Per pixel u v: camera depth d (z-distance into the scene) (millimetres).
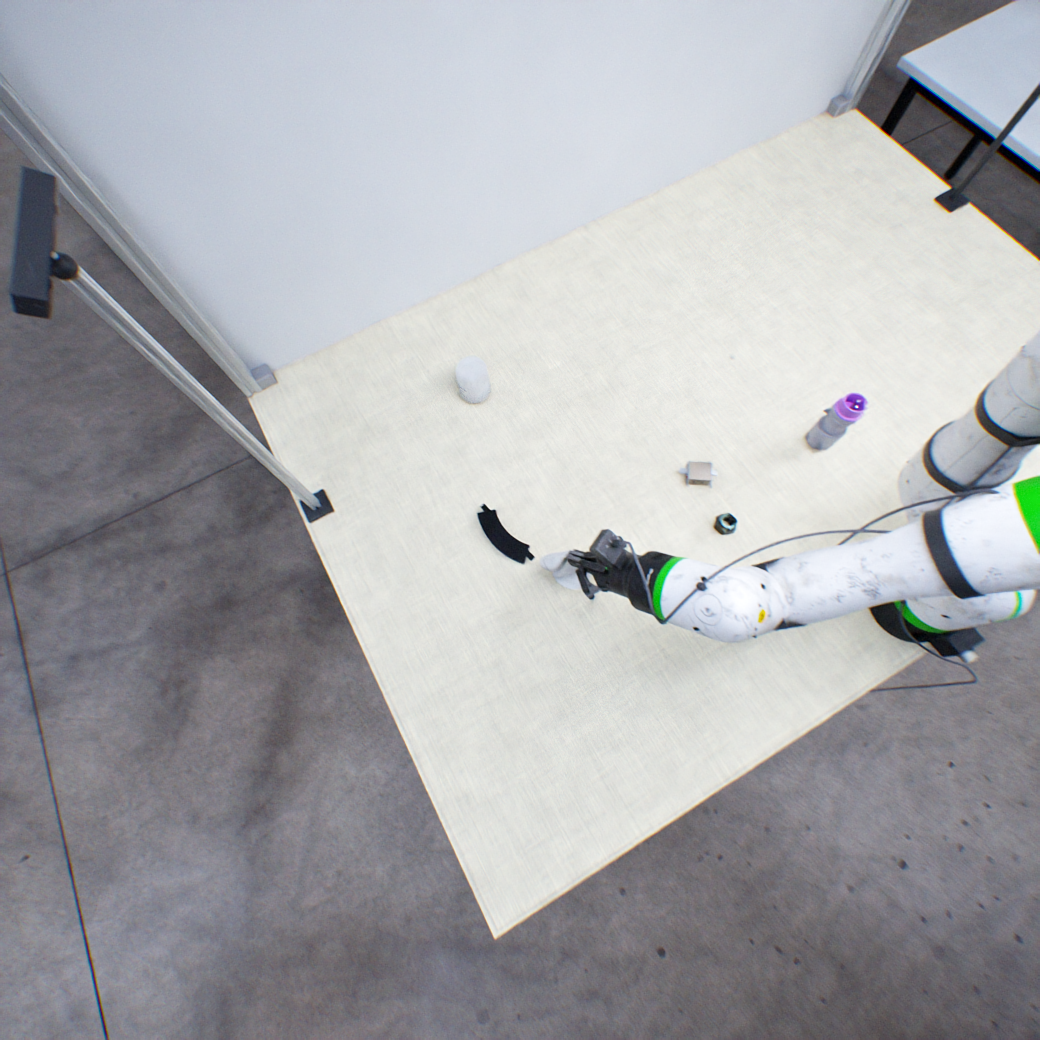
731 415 1256
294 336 1294
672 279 1398
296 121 923
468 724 1050
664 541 1159
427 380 1323
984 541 612
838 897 1593
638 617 1107
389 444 1267
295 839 1702
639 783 1003
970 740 1720
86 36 718
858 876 1608
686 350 1322
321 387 1329
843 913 1579
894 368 1281
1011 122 1250
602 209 1460
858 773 1701
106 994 1584
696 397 1276
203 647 1921
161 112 822
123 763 1799
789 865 1625
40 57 712
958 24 2897
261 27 799
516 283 1414
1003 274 1361
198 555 2040
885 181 1483
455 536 1182
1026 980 1509
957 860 1612
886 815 1659
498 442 1257
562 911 1608
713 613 736
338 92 918
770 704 1040
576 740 1032
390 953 1590
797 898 1596
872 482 1186
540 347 1343
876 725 1746
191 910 1648
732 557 1141
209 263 1048
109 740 1826
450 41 940
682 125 1358
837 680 1050
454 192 1189
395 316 1393
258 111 883
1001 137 1280
